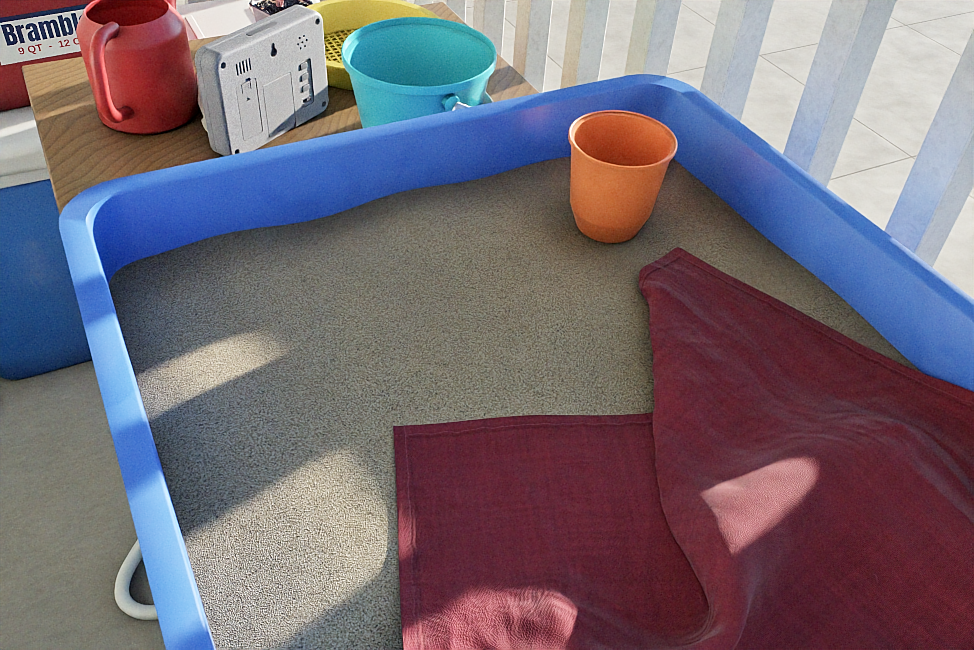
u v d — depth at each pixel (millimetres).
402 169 633
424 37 781
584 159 573
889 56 2683
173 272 574
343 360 521
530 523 443
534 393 509
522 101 655
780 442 471
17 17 1095
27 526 1152
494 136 652
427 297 571
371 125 734
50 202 1171
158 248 583
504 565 423
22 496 1185
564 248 610
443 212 630
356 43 748
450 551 428
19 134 1126
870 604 418
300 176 598
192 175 563
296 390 503
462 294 576
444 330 544
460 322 552
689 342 529
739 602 372
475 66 769
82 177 762
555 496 456
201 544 427
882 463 450
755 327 558
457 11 1268
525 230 624
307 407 494
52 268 1235
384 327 542
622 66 2543
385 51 777
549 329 549
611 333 552
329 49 953
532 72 1108
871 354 549
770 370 530
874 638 407
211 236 596
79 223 521
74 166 774
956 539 428
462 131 635
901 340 549
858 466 448
